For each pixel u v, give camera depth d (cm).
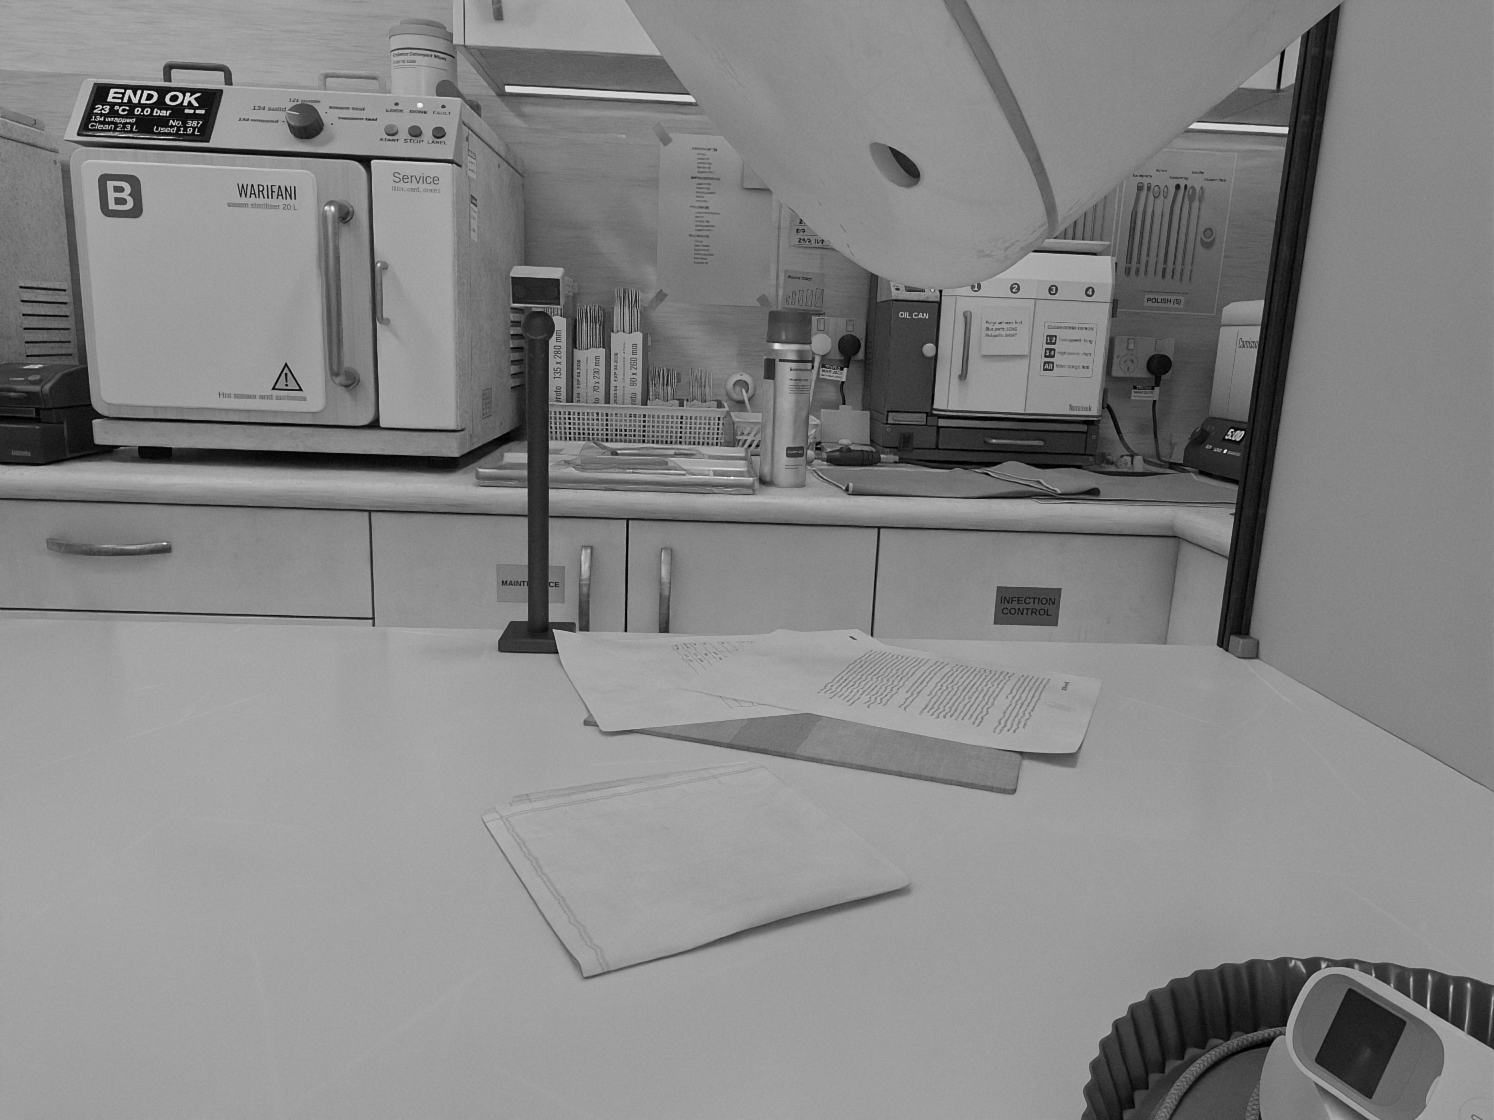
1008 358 167.7
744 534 134.6
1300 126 87.9
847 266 192.9
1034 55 9.7
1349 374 83.6
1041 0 9.4
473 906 49.4
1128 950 48.0
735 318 193.9
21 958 44.0
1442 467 73.1
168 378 134.4
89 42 180.0
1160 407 200.9
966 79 9.8
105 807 57.7
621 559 134.6
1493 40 69.5
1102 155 11.4
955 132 10.3
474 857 54.0
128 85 131.9
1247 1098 38.6
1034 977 45.6
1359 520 81.9
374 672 81.9
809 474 155.7
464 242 138.8
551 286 83.7
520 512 131.4
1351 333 83.5
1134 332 197.7
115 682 77.3
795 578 136.1
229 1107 36.2
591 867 52.6
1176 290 196.3
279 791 60.6
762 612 136.9
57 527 130.6
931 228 11.8
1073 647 96.9
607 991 43.4
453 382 136.5
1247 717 79.9
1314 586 87.4
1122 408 200.7
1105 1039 37.7
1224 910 51.8
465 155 137.7
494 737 69.9
